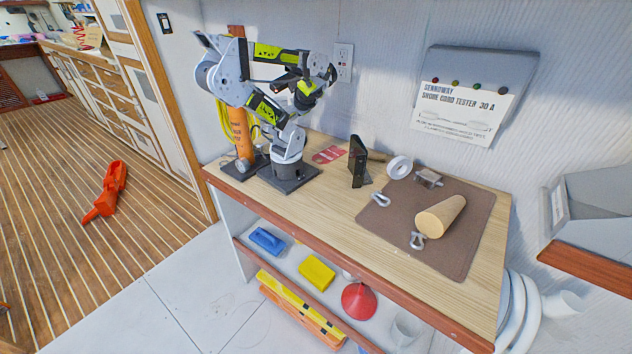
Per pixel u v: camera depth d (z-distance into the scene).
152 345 1.020
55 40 2.278
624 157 0.485
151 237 1.485
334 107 0.865
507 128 0.581
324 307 0.766
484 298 0.428
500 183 0.651
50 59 3.404
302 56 0.545
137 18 0.873
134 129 1.890
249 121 1.095
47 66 3.675
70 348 1.019
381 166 0.762
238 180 0.713
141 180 1.957
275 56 0.487
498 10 0.492
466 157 0.672
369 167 0.759
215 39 0.394
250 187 0.693
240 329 1.061
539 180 0.593
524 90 0.528
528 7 0.465
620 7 0.403
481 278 0.458
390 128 0.771
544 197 0.561
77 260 1.365
